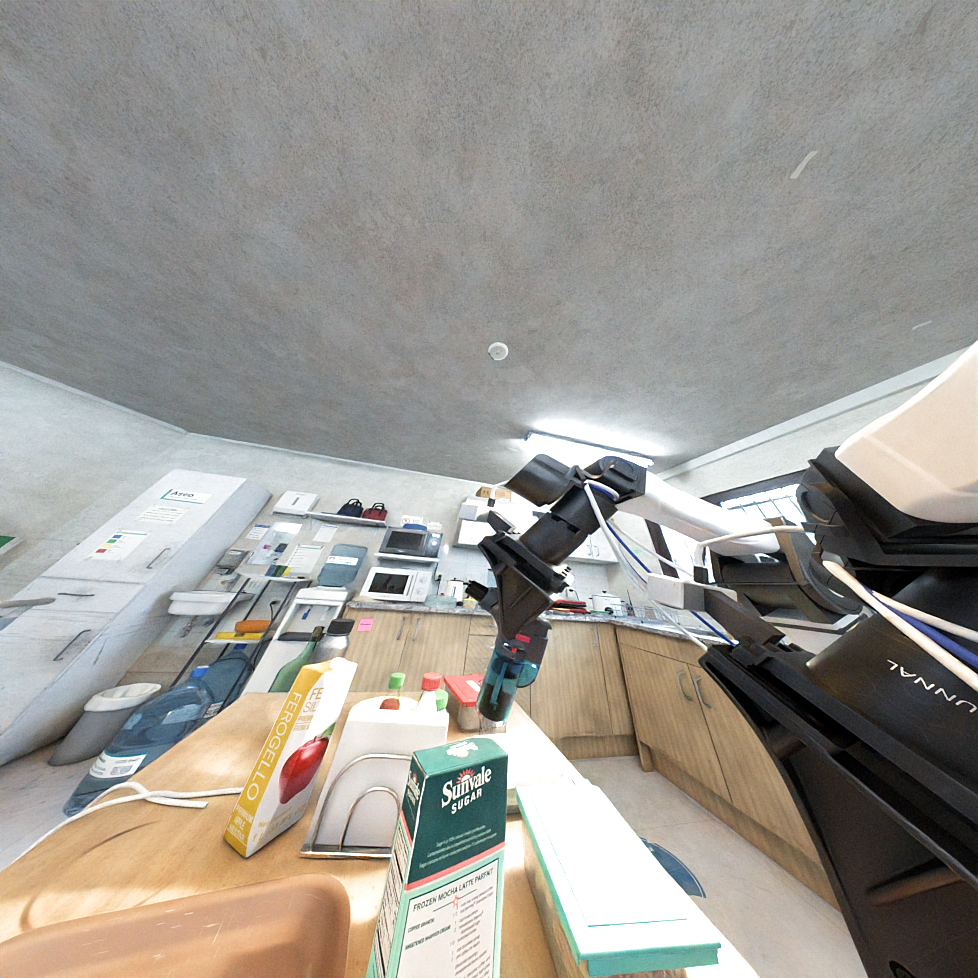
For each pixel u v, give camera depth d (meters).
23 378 1.730
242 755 0.402
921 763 0.092
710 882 0.838
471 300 1.065
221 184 0.799
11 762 1.065
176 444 2.290
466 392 1.583
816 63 0.548
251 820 0.275
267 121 0.678
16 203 0.885
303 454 2.578
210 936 0.202
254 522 2.076
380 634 1.434
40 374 1.758
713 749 1.114
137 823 0.287
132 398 1.939
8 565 1.560
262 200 0.826
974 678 0.091
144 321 1.290
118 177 0.803
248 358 1.466
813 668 0.131
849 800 0.102
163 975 0.182
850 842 0.099
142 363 1.575
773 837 0.932
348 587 1.977
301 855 0.267
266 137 0.704
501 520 0.293
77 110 0.687
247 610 1.734
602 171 0.712
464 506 0.284
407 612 1.535
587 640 1.721
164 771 0.359
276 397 1.784
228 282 1.077
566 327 1.141
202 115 0.678
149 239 0.954
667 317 1.065
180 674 1.269
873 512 0.114
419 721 0.351
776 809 0.908
